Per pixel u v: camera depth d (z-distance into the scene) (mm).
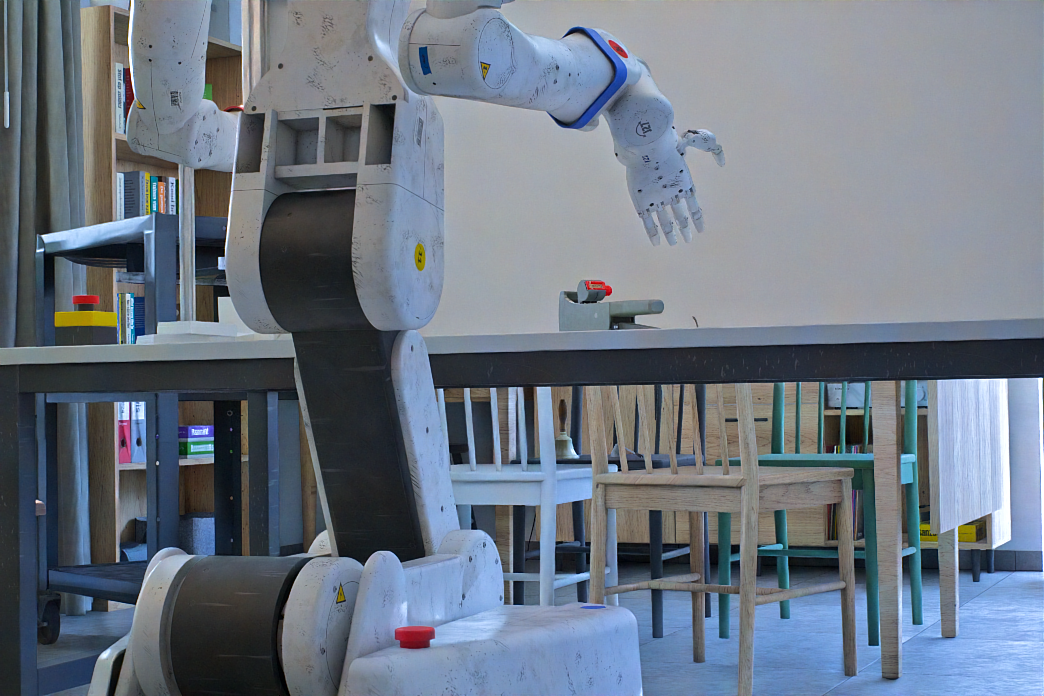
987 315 2988
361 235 1880
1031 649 4303
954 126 3013
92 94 5430
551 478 3998
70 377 2664
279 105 1968
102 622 5121
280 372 2539
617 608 2064
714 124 3161
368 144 1909
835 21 3087
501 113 3305
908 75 3041
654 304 2775
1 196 5041
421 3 3367
